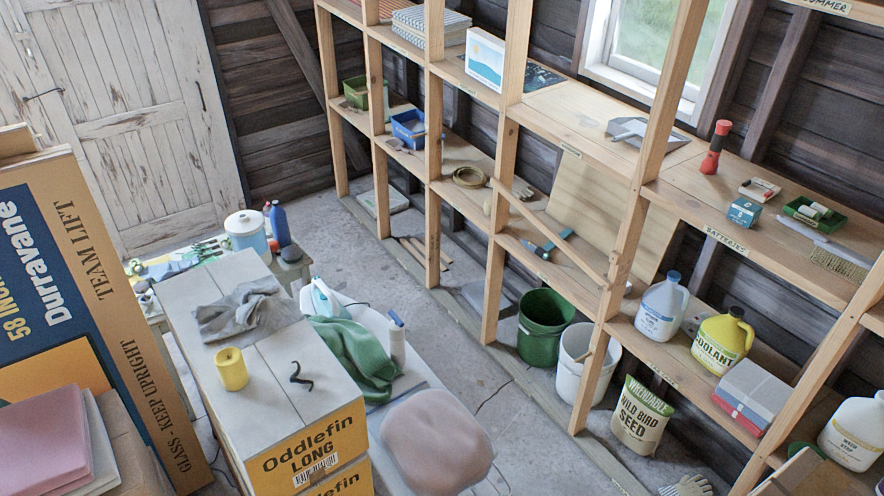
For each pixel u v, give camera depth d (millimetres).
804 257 1710
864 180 1930
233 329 1685
